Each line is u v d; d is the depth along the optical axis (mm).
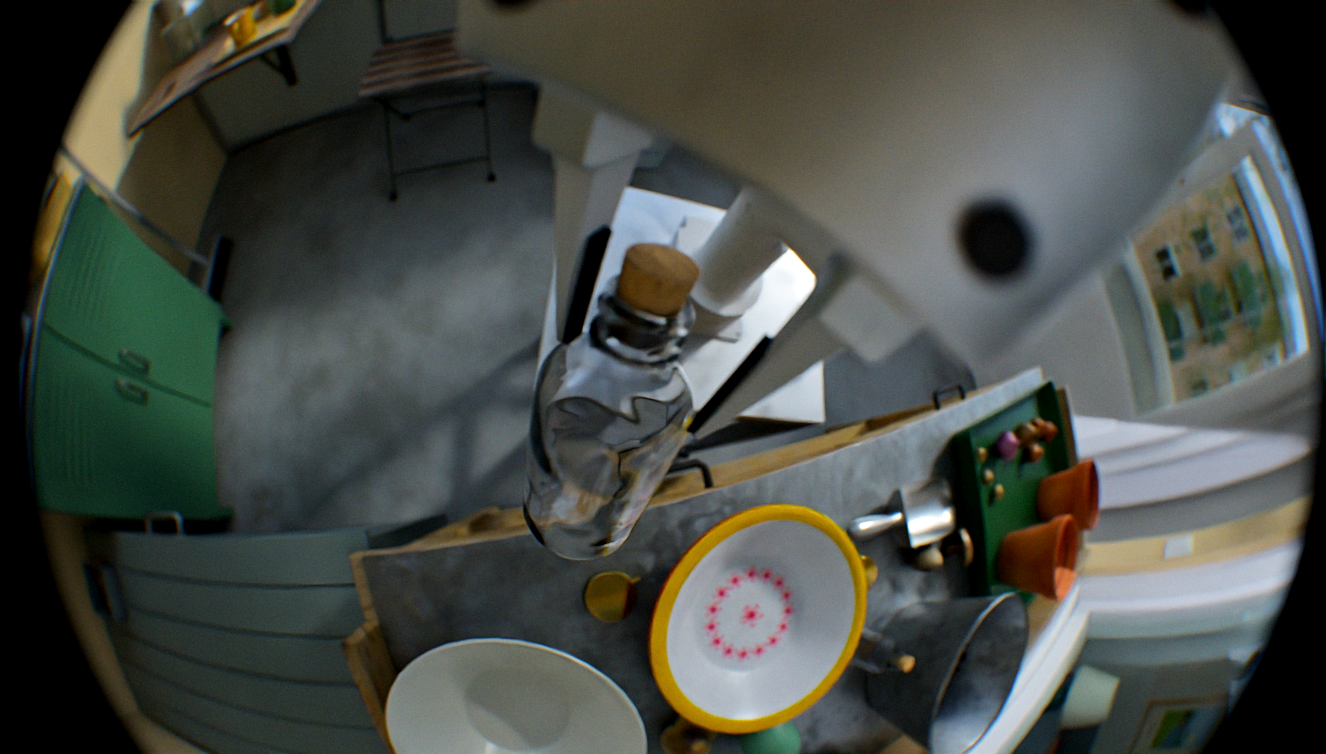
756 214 360
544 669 259
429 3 810
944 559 432
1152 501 854
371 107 1121
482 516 704
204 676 196
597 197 62
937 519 428
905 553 412
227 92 582
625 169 63
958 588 430
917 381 1603
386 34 842
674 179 1455
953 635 283
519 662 255
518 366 1107
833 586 339
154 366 388
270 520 731
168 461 409
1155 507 831
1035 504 536
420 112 1126
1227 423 416
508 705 249
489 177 1204
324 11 602
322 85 887
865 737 332
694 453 1204
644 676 295
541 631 282
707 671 298
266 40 362
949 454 476
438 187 1155
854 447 423
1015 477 524
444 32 865
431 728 198
